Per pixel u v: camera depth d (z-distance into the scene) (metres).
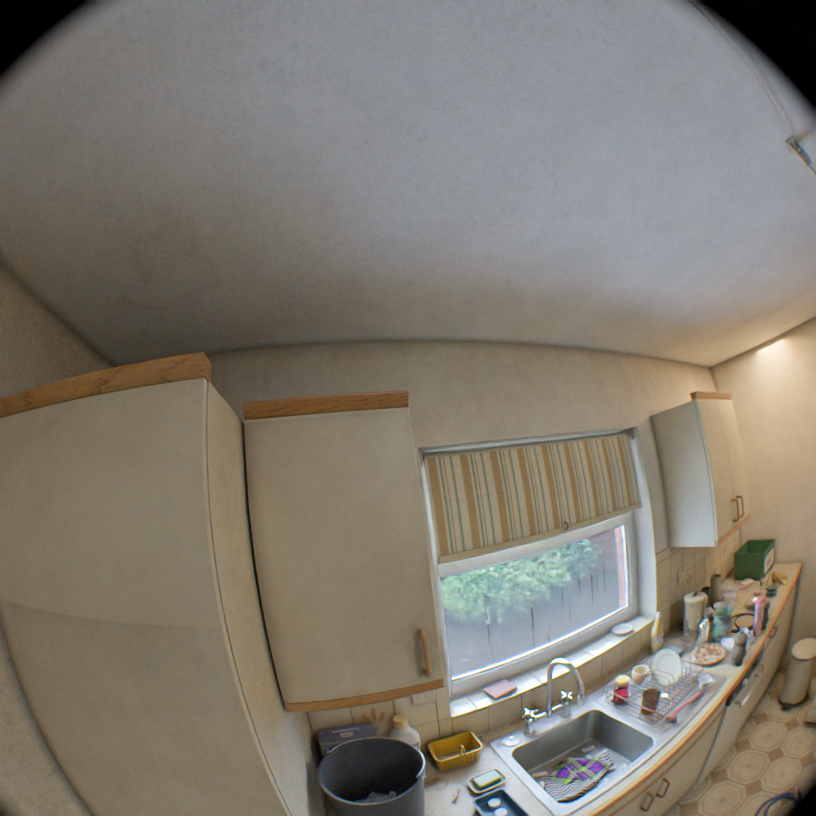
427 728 0.918
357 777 0.679
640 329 1.190
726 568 1.411
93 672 0.318
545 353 1.333
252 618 0.567
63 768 0.197
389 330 1.114
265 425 0.728
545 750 0.819
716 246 0.560
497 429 1.204
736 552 1.370
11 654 0.252
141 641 0.362
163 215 0.445
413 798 0.507
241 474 0.675
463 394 1.204
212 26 0.117
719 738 0.518
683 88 0.149
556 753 0.818
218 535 0.470
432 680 0.679
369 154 0.436
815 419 0.842
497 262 0.786
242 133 0.335
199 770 0.319
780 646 0.760
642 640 1.160
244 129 0.329
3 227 0.211
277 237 0.609
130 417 0.430
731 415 1.212
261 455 0.713
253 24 0.139
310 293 0.840
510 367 1.275
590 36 0.138
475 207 0.587
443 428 1.161
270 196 0.492
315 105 0.317
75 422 0.402
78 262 0.442
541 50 0.199
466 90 0.304
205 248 0.578
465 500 1.165
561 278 0.855
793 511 1.030
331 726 0.862
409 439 0.789
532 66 0.236
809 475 0.906
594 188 0.492
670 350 1.432
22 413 0.369
